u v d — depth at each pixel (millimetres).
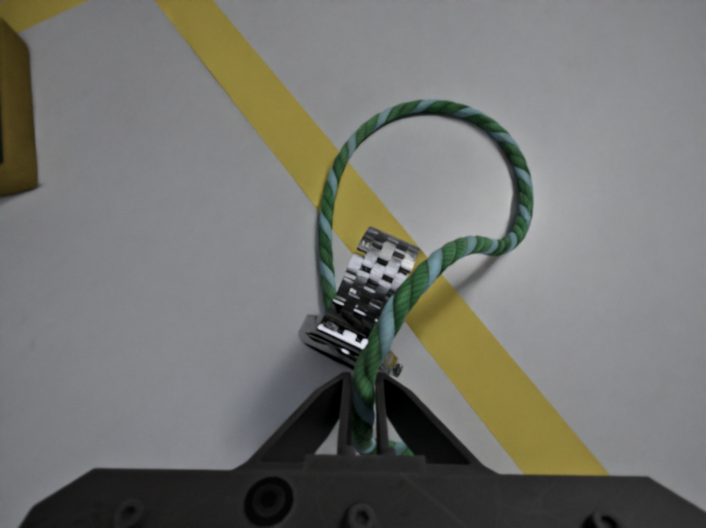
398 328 131
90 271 230
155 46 276
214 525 68
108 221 239
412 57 272
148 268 231
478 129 255
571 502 69
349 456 81
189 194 244
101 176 248
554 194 242
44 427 206
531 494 70
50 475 200
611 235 234
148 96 265
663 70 267
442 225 237
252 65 271
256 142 254
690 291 224
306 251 233
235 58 272
